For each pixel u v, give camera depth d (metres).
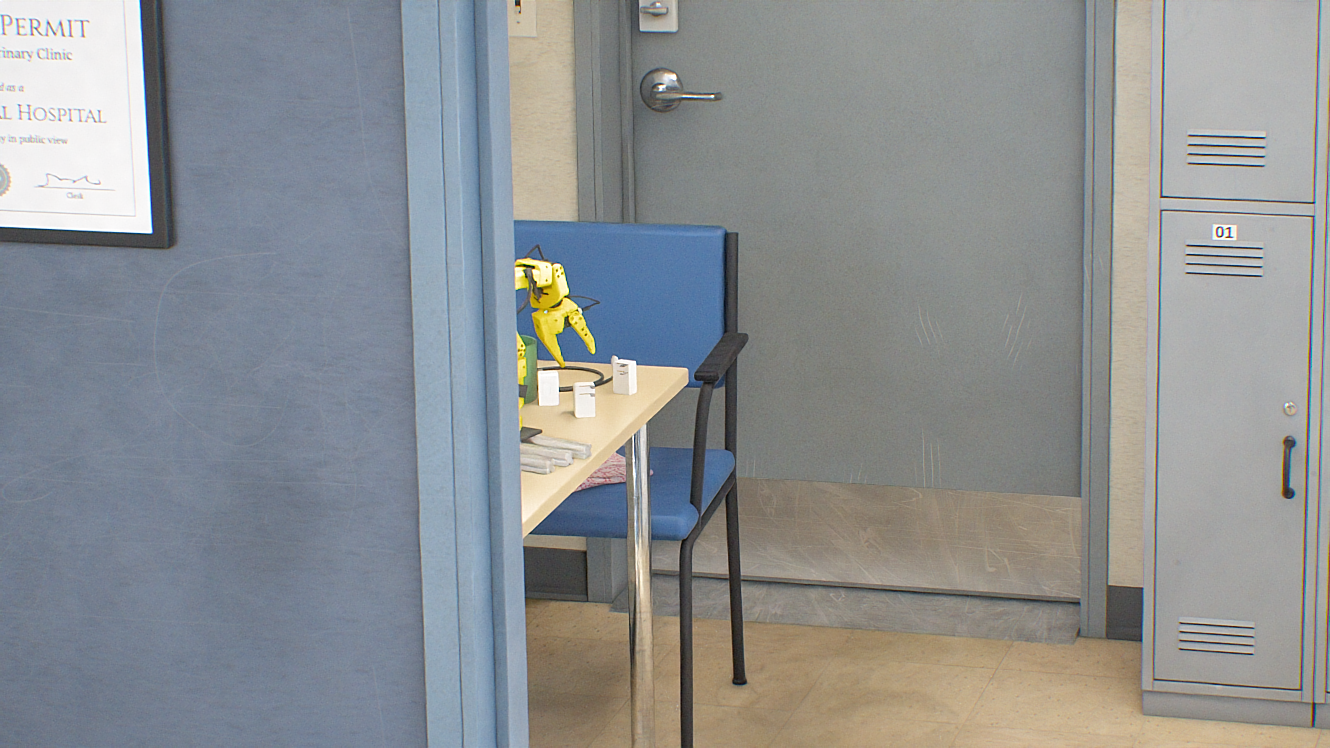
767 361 7.482
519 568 3.593
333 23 3.378
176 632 3.574
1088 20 6.969
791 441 7.511
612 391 6.185
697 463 6.528
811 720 6.858
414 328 3.418
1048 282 7.289
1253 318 6.604
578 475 5.749
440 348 3.416
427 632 3.491
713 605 7.466
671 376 6.269
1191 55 6.517
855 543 7.528
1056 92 7.191
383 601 3.509
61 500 3.571
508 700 3.541
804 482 7.524
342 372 3.461
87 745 3.631
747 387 7.507
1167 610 6.780
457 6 3.335
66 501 3.570
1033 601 7.454
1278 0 6.453
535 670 7.146
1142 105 6.994
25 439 3.565
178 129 3.444
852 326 7.417
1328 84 6.467
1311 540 6.677
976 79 7.226
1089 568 7.235
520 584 3.599
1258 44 6.481
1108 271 7.078
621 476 6.681
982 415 7.392
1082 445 7.177
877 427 7.455
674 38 7.365
